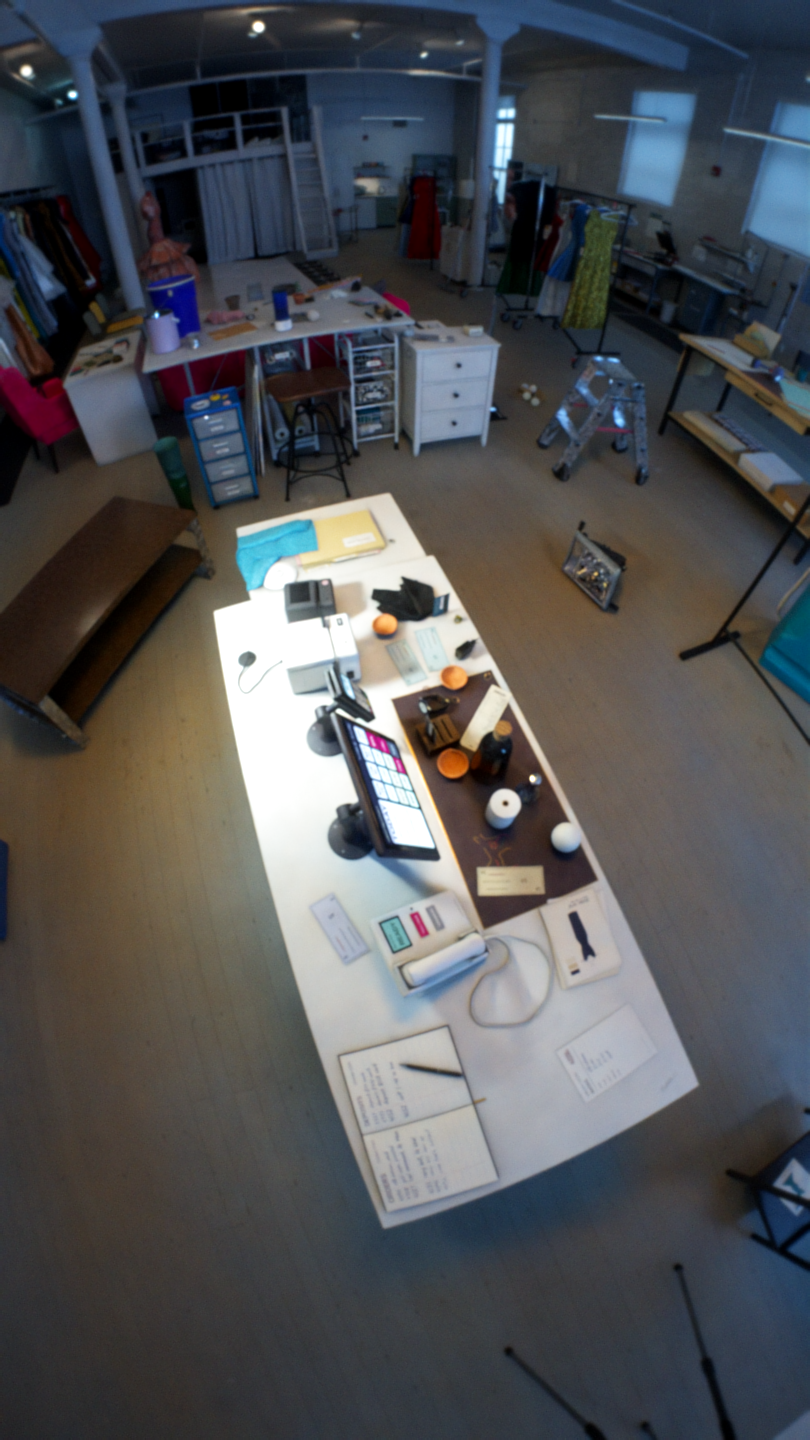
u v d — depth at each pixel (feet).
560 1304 3.129
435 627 5.006
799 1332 2.389
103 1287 3.015
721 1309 2.789
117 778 6.708
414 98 24.461
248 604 5.179
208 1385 2.459
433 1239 3.696
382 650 4.849
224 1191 3.932
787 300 13.156
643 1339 2.729
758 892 5.768
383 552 5.740
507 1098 2.818
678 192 15.513
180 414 12.600
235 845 6.248
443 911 3.448
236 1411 2.297
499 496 10.174
